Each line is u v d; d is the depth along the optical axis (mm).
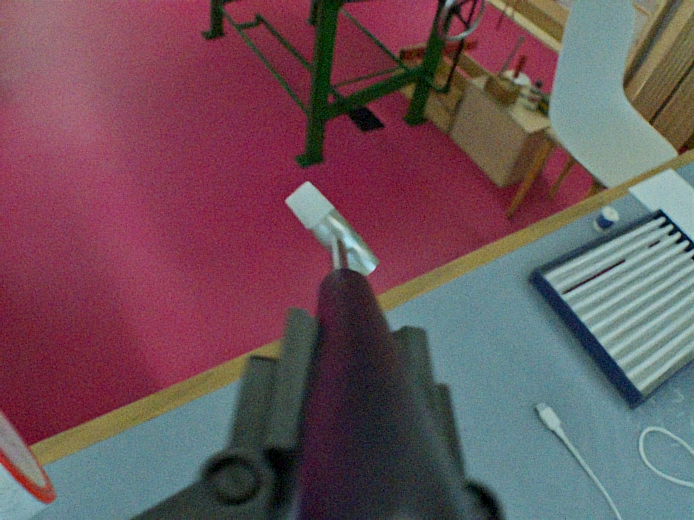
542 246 705
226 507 74
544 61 2831
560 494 493
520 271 671
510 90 1876
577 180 2195
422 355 108
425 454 56
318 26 1606
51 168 1813
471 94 2033
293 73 2383
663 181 846
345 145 2109
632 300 662
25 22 2396
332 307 118
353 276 148
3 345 1376
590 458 521
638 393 548
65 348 1403
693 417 567
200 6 2675
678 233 735
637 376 588
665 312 634
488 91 1961
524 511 479
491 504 84
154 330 1482
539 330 616
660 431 550
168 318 1513
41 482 306
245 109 2168
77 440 462
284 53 2481
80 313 1478
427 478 51
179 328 1498
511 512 477
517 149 1924
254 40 2522
